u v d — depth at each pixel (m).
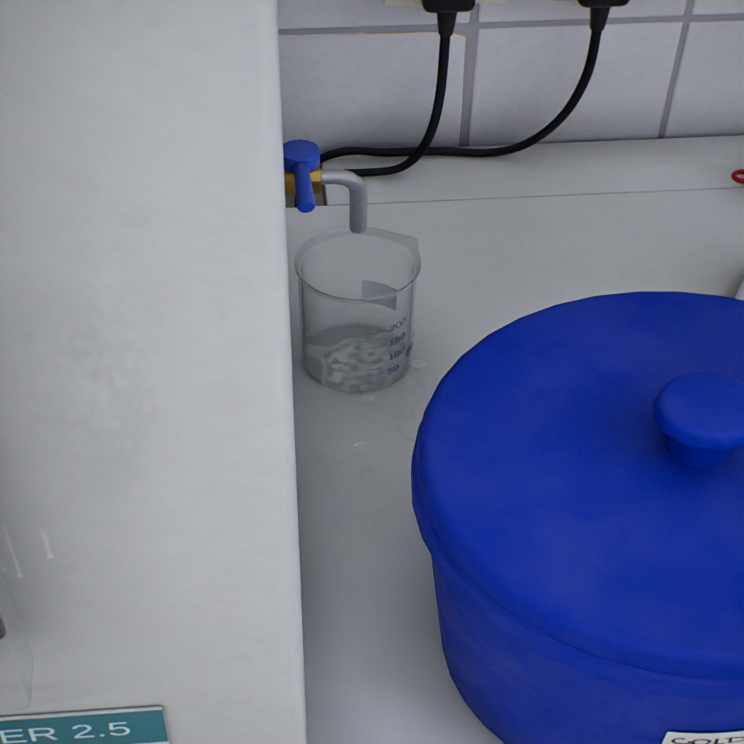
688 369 0.704
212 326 0.376
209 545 0.455
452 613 0.701
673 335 0.722
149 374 0.389
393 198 1.085
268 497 0.438
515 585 0.612
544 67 1.087
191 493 0.433
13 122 0.319
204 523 0.445
